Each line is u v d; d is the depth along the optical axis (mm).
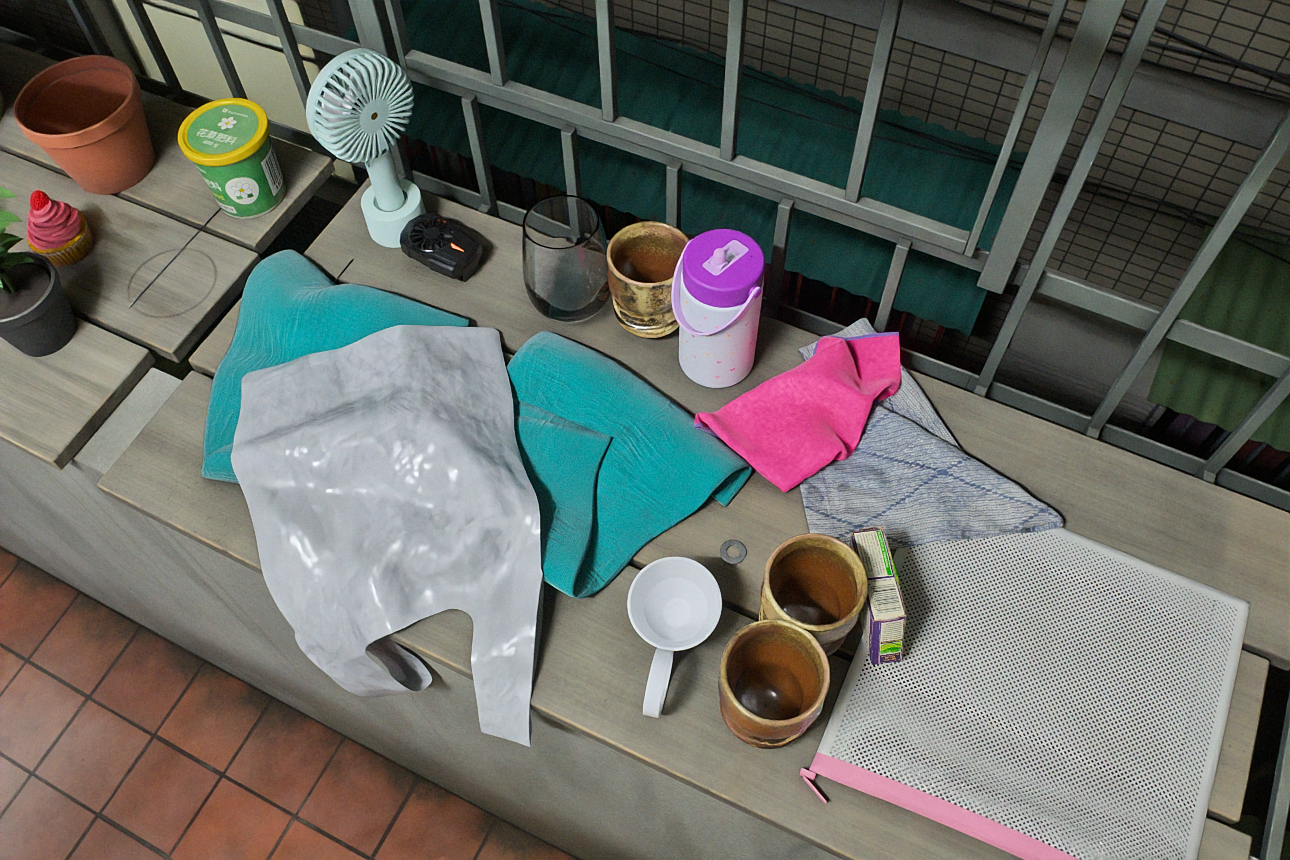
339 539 906
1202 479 974
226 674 1860
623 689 851
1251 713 833
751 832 948
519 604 862
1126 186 3285
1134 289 3601
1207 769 808
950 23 3036
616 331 1043
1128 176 3252
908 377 996
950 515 915
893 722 826
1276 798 818
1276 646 863
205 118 1074
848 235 3374
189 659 1875
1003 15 3013
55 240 1065
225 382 1003
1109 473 952
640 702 845
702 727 834
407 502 906
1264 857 796
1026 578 899
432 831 1716
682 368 1011
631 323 1006
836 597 846
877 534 841
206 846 1704
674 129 3560
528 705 846
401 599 877
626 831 1261
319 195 5499
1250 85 2832
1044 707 838
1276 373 861
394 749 1648
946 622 877
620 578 903
